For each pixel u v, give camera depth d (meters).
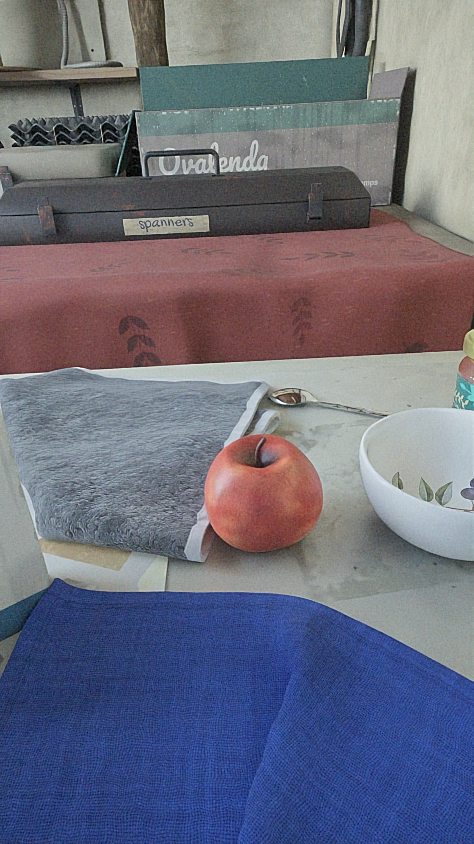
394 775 0.224
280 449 0.332
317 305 0.738
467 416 0.378
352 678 0.260
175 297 0.720
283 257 0.846
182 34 1.778
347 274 0.728
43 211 0.952
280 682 0.260
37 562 0.282
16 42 1.762
